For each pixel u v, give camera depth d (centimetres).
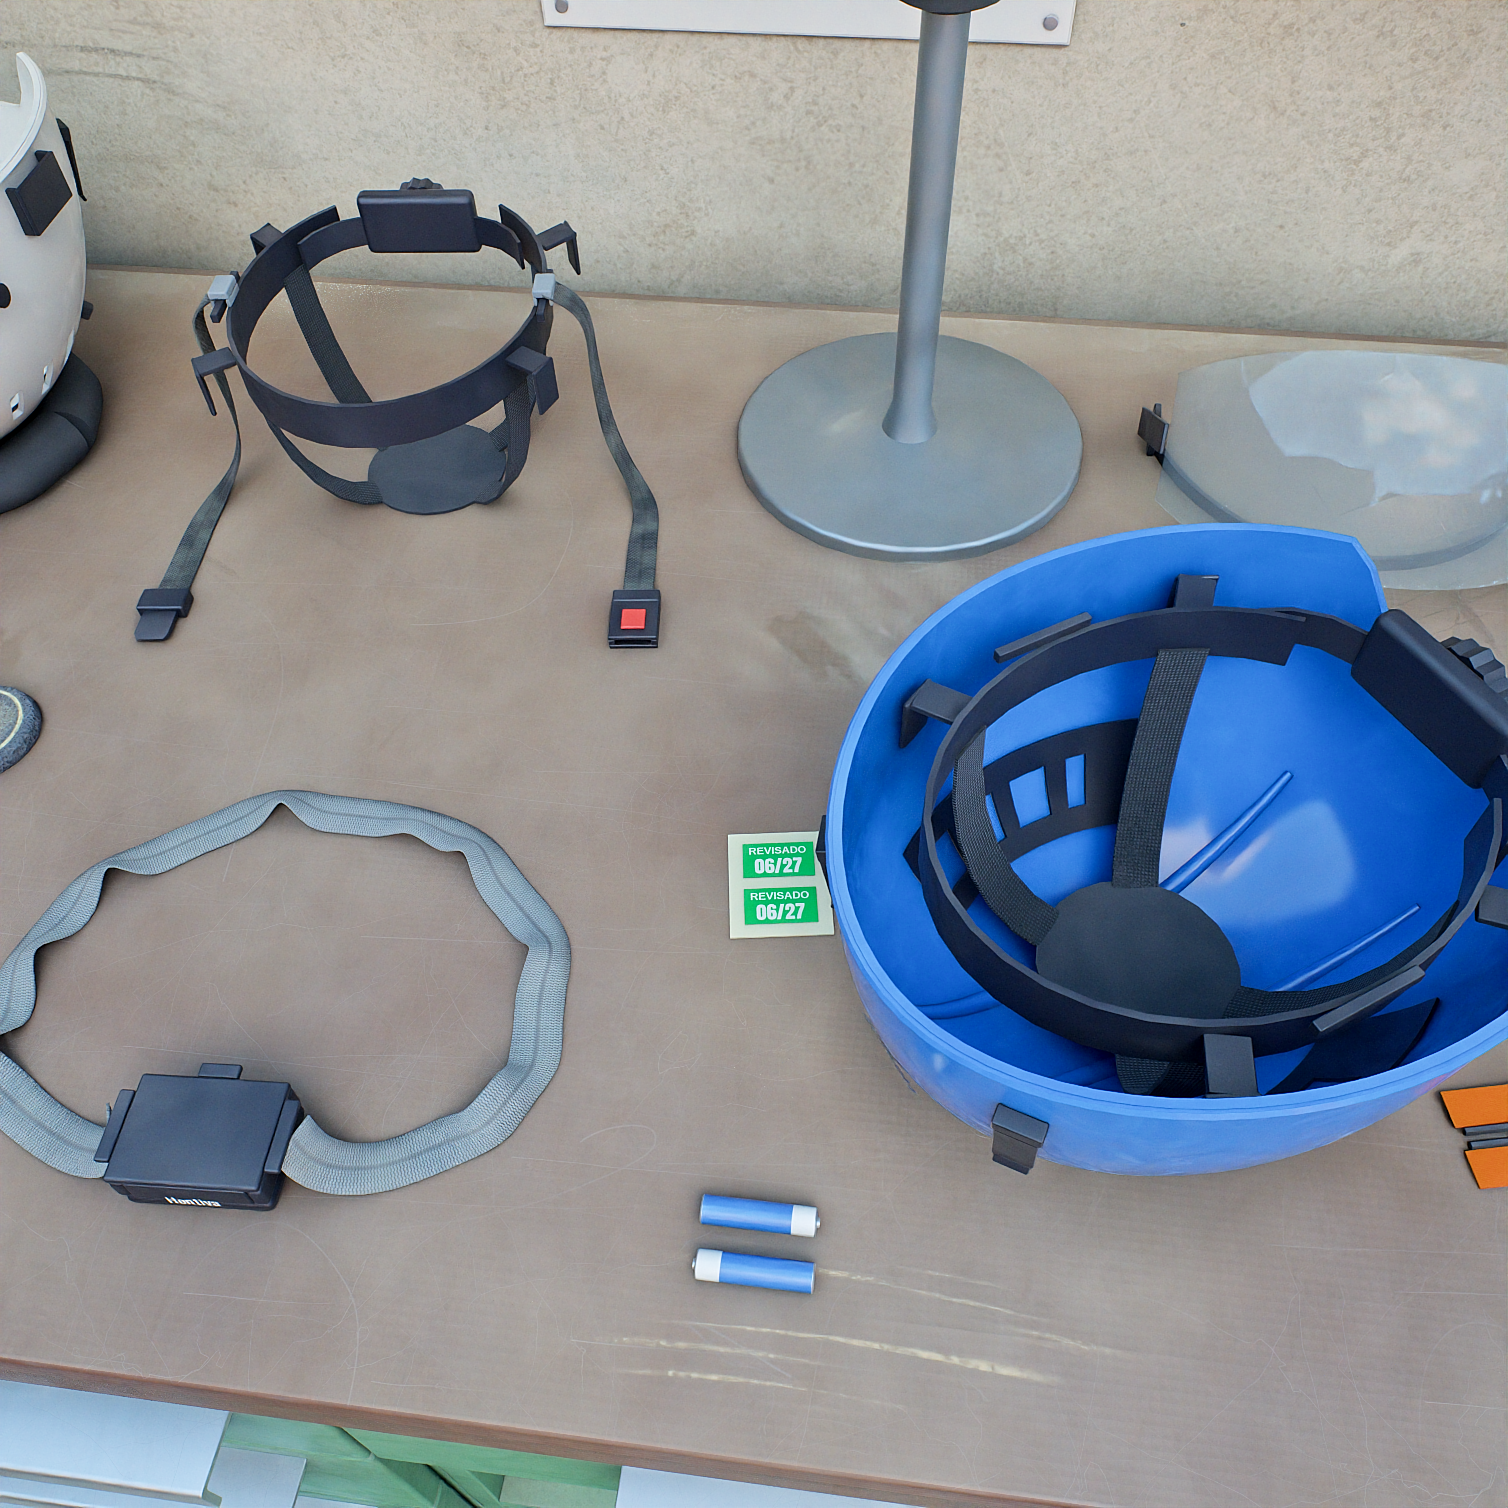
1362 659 48.2
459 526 73.5
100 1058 54.0
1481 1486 43.6
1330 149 76.6
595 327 85.1
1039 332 83.8
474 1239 49.2
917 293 68.2
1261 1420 44.9
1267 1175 50.1
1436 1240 48.5
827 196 82.7
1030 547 71.7
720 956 56.4
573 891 58.6
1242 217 80.4
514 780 62.5
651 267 88.1
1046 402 77.7
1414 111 74.4
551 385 64.9
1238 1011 50.6
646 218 85.4
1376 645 47.3
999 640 50.1
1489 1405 45.1
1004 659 46.6
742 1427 45.1
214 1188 47.6
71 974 56.4
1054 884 56.2
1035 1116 38.7
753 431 76.6
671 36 76.2
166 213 89.5
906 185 81.5
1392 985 38.1
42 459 74.1
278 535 73.4
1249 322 85.8
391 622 69.0
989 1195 49.8
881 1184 50.2
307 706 65.5
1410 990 48.8
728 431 78.3
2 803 62.2
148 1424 54.9
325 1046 54.1
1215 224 81.0
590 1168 50.8
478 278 90.5
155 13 78.9
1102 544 48.6
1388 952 50.9
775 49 76.1
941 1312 47.3
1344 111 74.8
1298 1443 44.5
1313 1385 45.6
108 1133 48.8
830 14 73.8
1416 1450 44.3
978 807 50.3
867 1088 52.6
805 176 81.8
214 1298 48.0
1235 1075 37.4
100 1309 47.9
